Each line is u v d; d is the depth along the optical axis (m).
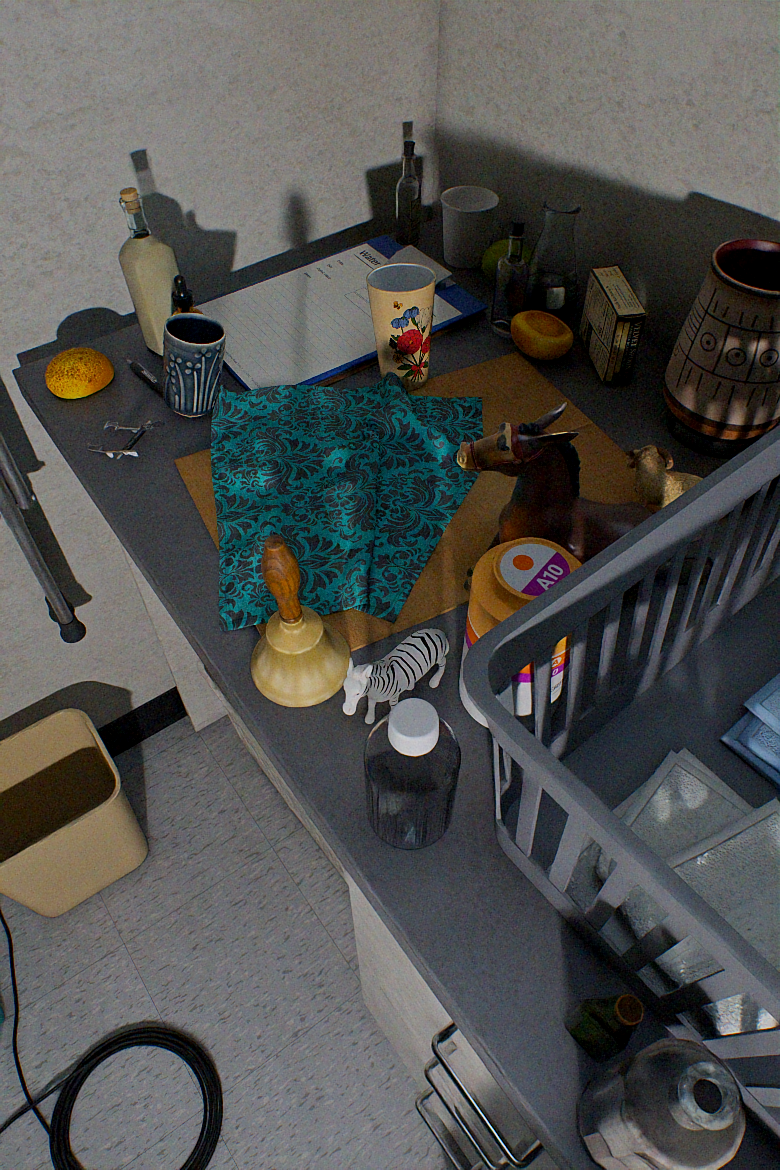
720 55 0.712
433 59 1.010
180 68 0.835
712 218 0.802
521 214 1.026
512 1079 0.448
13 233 0.843
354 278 0.994
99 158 0.847
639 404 0.853
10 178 0.806
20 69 0.746
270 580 0.519
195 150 0.905
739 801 0.536
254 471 0.767
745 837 0.513
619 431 0.823
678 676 0.621
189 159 0.908
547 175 0.957
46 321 0.931
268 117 0.931
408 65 0.995
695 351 0.728
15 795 1.345
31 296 0.900
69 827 1.165
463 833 0.545
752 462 0.500
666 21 0.738
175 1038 1.234
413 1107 1.182
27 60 0.745
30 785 1.353
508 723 0.374
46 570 1.056
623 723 0.594
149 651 1.443
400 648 0.564
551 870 0.468
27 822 1.407
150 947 1.335
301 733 0.595
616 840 0.338
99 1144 1.148
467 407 0.839
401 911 0.511
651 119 0.804
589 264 0.971
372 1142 1.153
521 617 0.415
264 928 1.357
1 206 0.818
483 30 0.928
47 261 0.886
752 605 0.667
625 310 0.813
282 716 0.605
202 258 1.002
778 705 0.579
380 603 0.670
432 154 1.109
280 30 0.871
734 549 0.715
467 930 0.503
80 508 1.141
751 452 0.500
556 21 0.839
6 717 1.325
